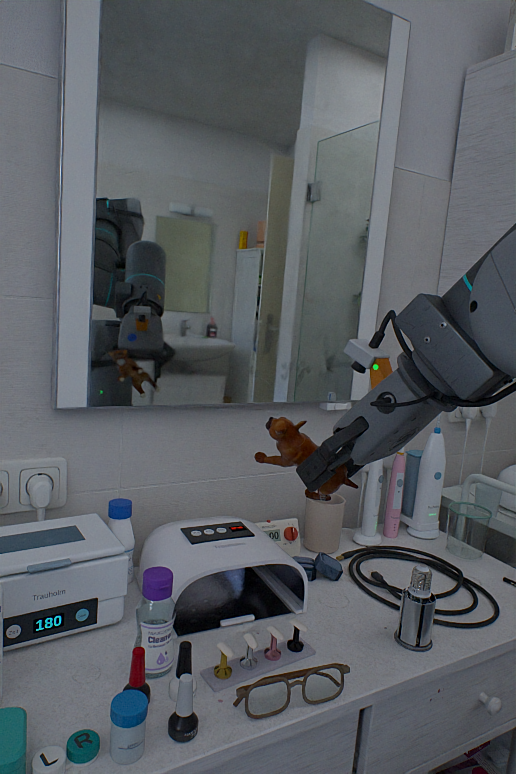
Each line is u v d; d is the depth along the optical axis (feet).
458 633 2.543
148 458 3.004
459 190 3.691
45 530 2.425
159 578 2.048
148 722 1.867
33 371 2.630
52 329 2.639
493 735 2.678
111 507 2.665
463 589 2.959
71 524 2.511
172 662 2.126
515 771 3.072
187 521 2.820
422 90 3.535
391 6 3.307
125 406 2.785
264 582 2.842
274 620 2.527
